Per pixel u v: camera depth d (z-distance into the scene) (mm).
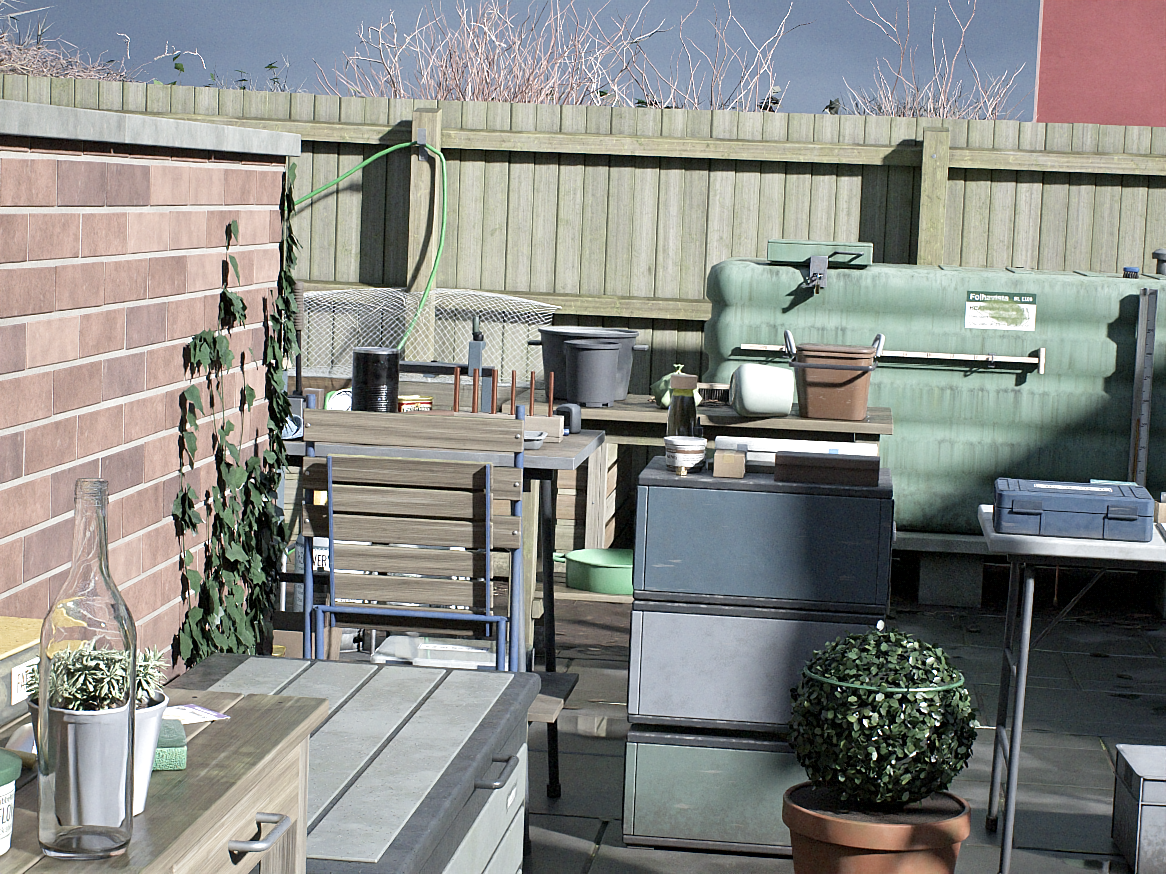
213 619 4273
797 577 5064
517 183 9559
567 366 6805
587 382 6762
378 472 4482
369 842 2943
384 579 4551
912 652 4396
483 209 9586
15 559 3309
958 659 7473
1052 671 7341
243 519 4527
